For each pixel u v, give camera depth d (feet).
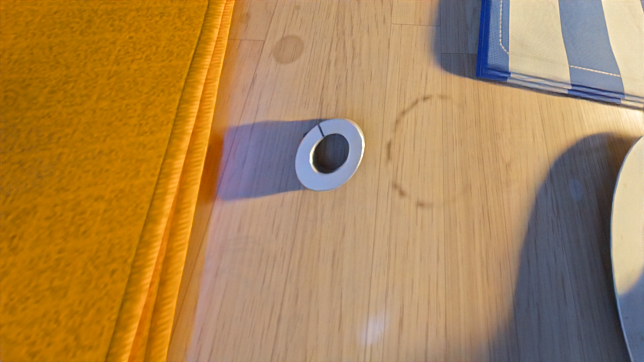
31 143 0.343
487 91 0.608
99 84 0.388
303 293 0.383
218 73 0.448
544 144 0.591
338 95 0.513
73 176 0.338
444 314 0.416
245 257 0.382
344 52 0.554
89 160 0.349
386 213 0.453
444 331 0.408
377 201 0.456
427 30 0.634
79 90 0.379
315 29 0.558
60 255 0.308
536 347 0.431
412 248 0.442
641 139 0.606
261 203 0.413
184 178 0.377
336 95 0.512
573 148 0.606
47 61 0.386
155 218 0.345
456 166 0.518
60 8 0.418
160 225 0.344
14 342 0.277
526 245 0.492
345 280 0.401
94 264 0.313
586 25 0.761
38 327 0.285
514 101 0.616
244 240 0.389
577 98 0.671
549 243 0.504
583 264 0.505
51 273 0.301
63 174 0.337
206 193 0.400
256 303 0.366
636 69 0.727
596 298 0.486
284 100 0.484
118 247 0.324
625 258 0.484
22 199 0.318
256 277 0.376
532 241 0.498
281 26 0.540
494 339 0.420
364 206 0.448
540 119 0.615
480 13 0.699
